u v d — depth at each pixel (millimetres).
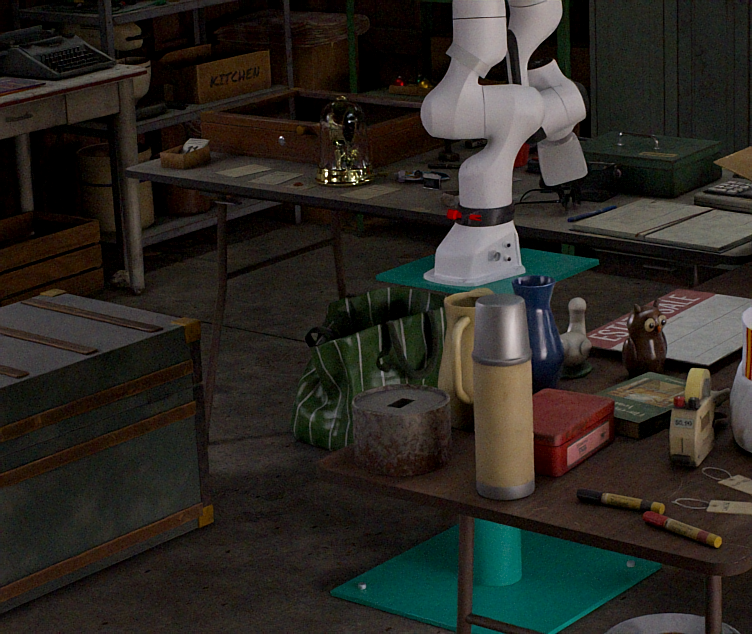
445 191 5203
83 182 7498
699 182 5117
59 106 6810
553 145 4865
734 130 6749
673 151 5096
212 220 7682
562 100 4701
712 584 3230
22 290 7063
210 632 4605
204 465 5132
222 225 5626
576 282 7125
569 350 3755
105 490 4901
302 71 7951
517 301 3174
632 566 4809
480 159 4498
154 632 4617
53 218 7318
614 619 4578
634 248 4661
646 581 4761
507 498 3230
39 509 4756
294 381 6242
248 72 7801
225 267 5661
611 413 3439
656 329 3715
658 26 6829
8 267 6913
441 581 4780
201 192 5590
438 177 5216
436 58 7808
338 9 8355
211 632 4604
